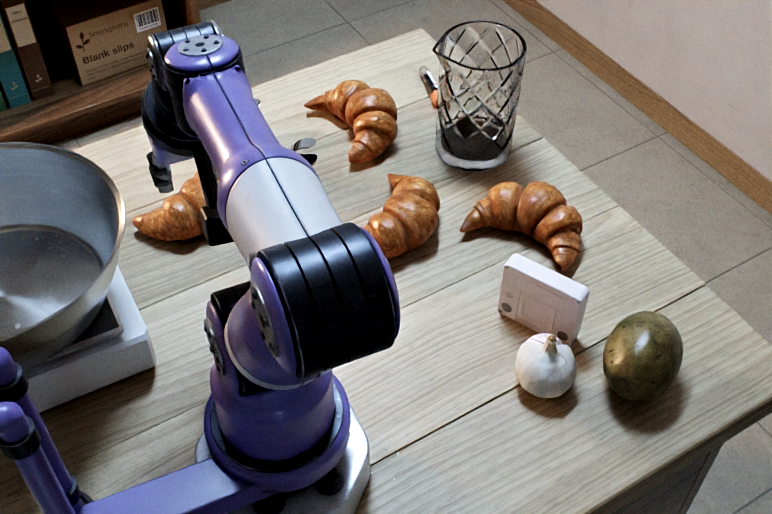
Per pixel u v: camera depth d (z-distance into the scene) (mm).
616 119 2523
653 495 995
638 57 2482
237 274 984
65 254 900
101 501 707
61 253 900
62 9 2346
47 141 2424
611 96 2591
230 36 2773
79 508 700
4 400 578
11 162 893
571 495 813
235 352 574
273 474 712
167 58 553
